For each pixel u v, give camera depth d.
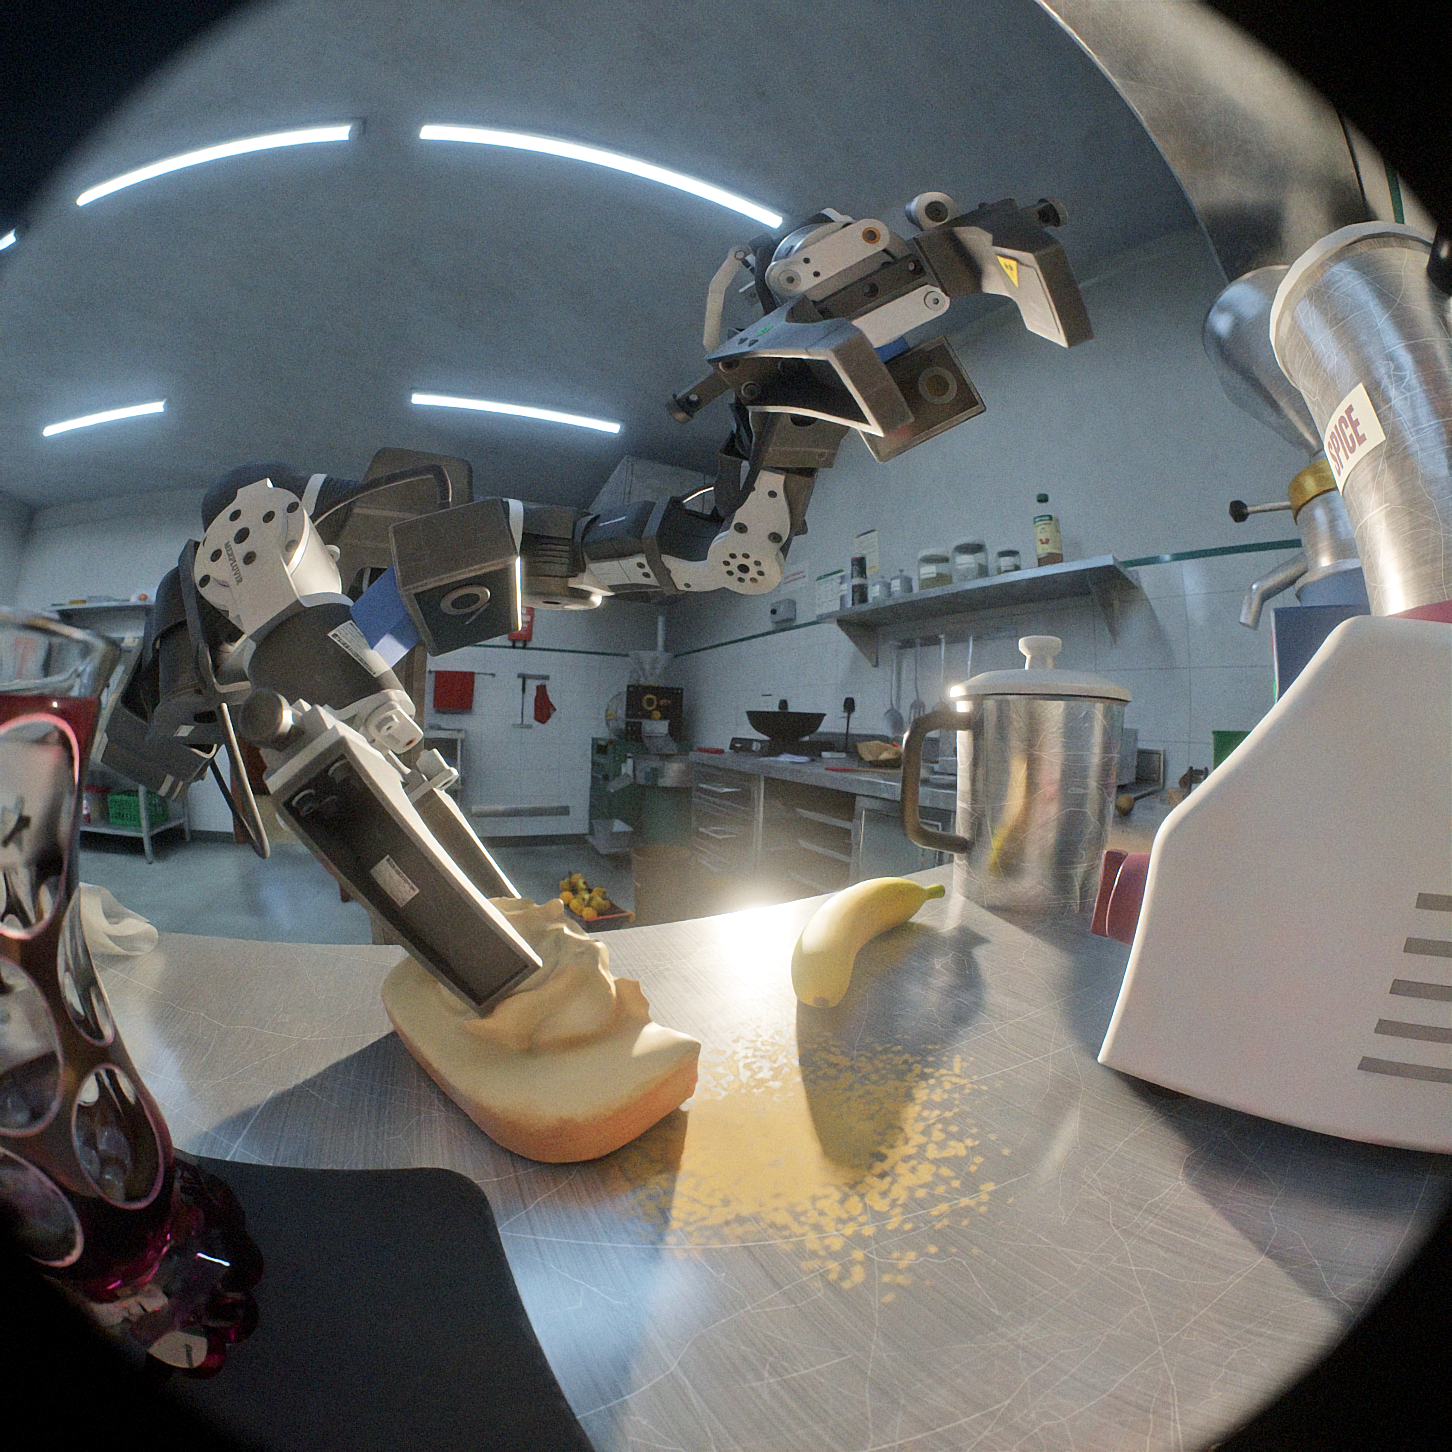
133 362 0.729
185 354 0.924
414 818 0.117
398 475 0.182
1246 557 0.756
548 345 1.738
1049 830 0.286
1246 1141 0.057
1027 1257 0.058
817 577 2.386
